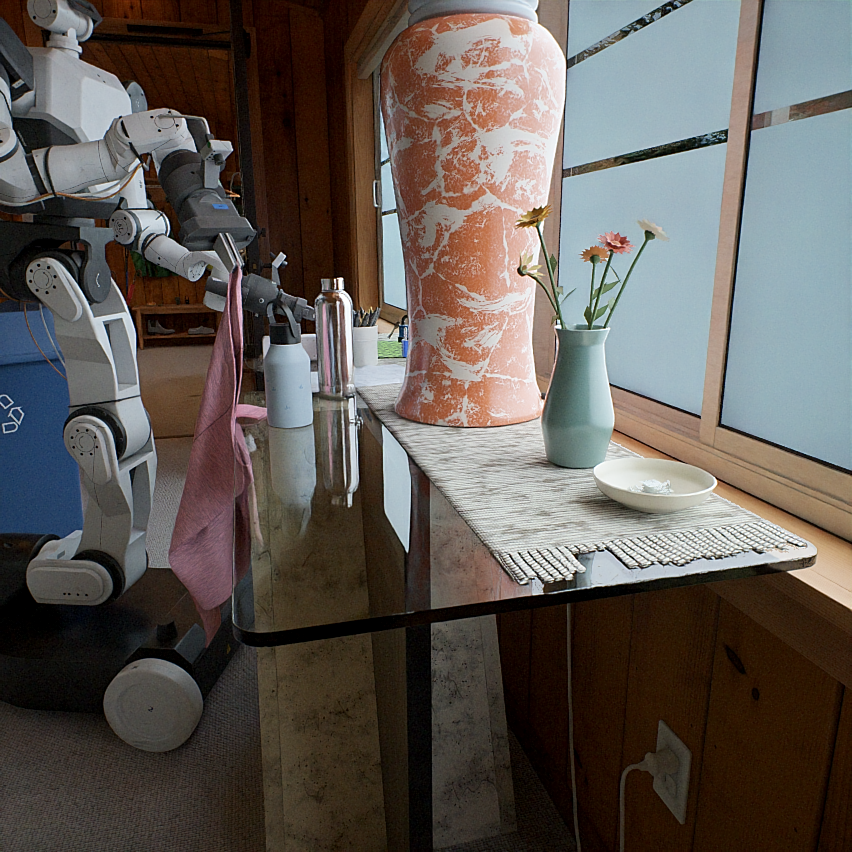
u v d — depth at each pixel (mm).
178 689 1417
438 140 943
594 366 815
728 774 826
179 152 1125
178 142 1121
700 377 1047
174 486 3120
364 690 1202
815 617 661
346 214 3351
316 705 1182
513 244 1000
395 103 967
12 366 2273
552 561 597
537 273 861
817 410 790
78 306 1442
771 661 741
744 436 907
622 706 1065
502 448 933
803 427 812
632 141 1177
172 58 5082
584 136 1334
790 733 722
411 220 1017
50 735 1523
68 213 1400
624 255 1228
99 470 1519
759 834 780
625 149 1199
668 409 1125
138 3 3376
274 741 1164
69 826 1282
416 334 1076
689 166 1035
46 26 1332
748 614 753
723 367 939
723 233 914
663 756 925
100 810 1318
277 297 1678
